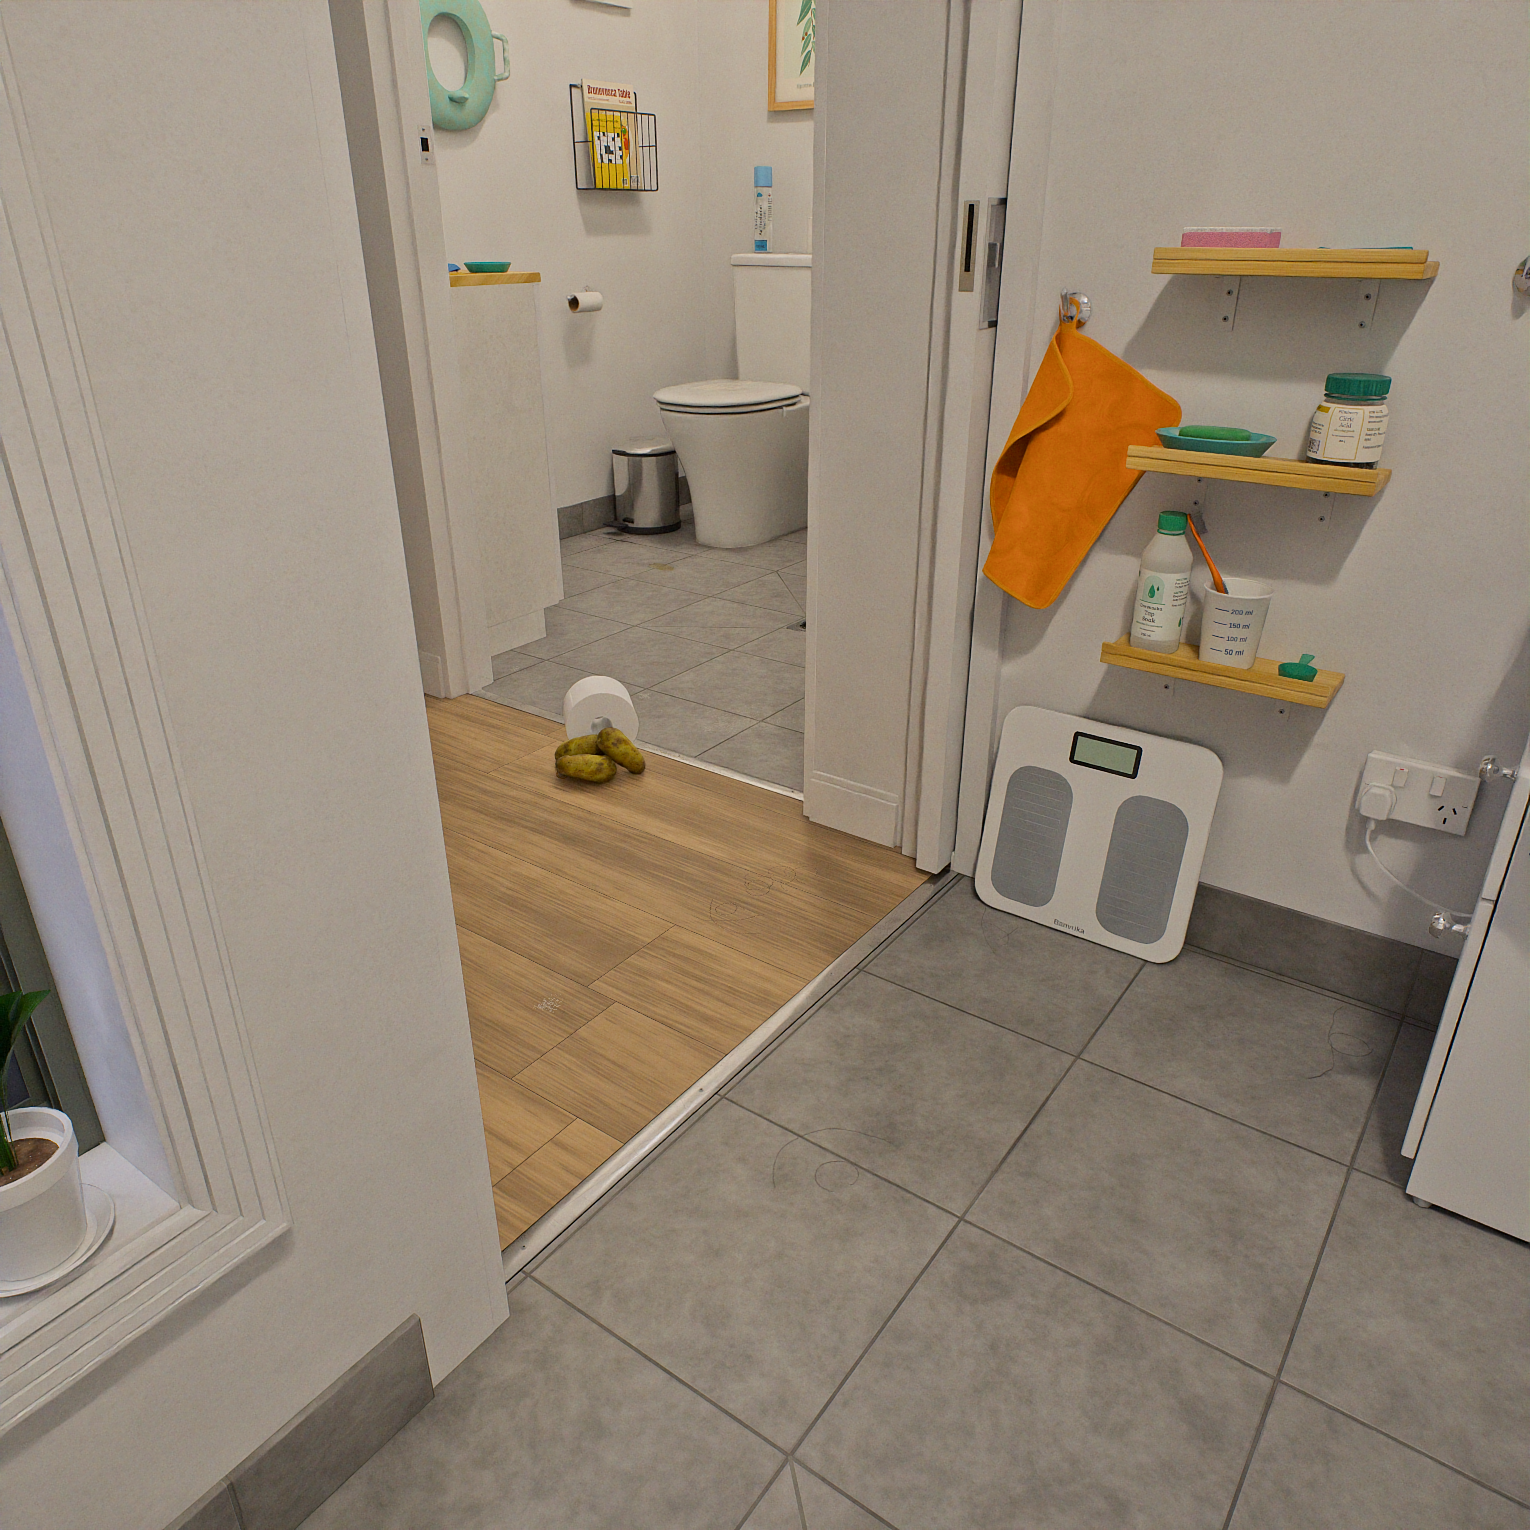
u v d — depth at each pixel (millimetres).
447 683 2373
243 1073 716
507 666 2559
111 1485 734
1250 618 1310
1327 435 1192
